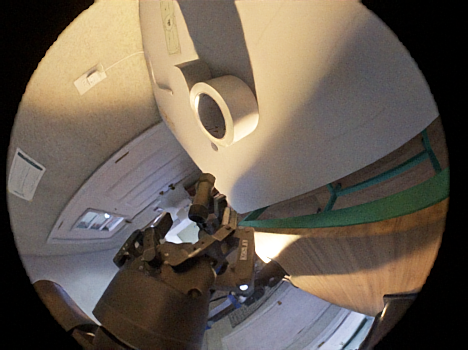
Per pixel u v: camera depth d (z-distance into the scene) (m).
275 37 0.061
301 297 1.194
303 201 1.244
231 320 1.503
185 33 0.111
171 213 2.491
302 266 0.219
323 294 0.213
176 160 1.112
